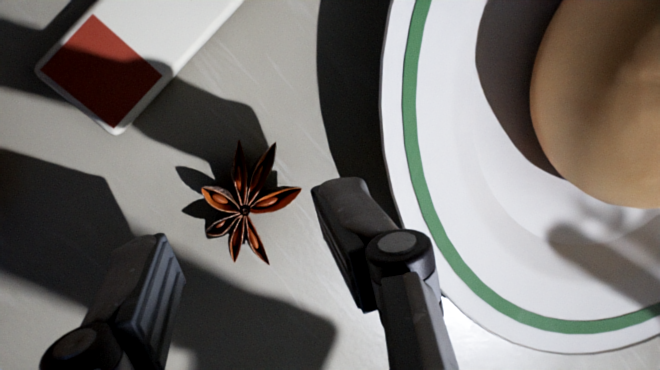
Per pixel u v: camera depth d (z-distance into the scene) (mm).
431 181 138
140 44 115
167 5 115
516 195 161
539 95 139
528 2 147
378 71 142
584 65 125
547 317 161
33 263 125
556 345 163
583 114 128
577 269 168
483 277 150
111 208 128
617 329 171
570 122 132
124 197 128
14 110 117
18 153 119
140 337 82
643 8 117
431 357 57
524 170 160
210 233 129
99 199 127
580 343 166
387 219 92
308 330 153
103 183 126
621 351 199
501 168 157
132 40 115
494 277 152
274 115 136
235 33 128
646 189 134
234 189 131
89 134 123
